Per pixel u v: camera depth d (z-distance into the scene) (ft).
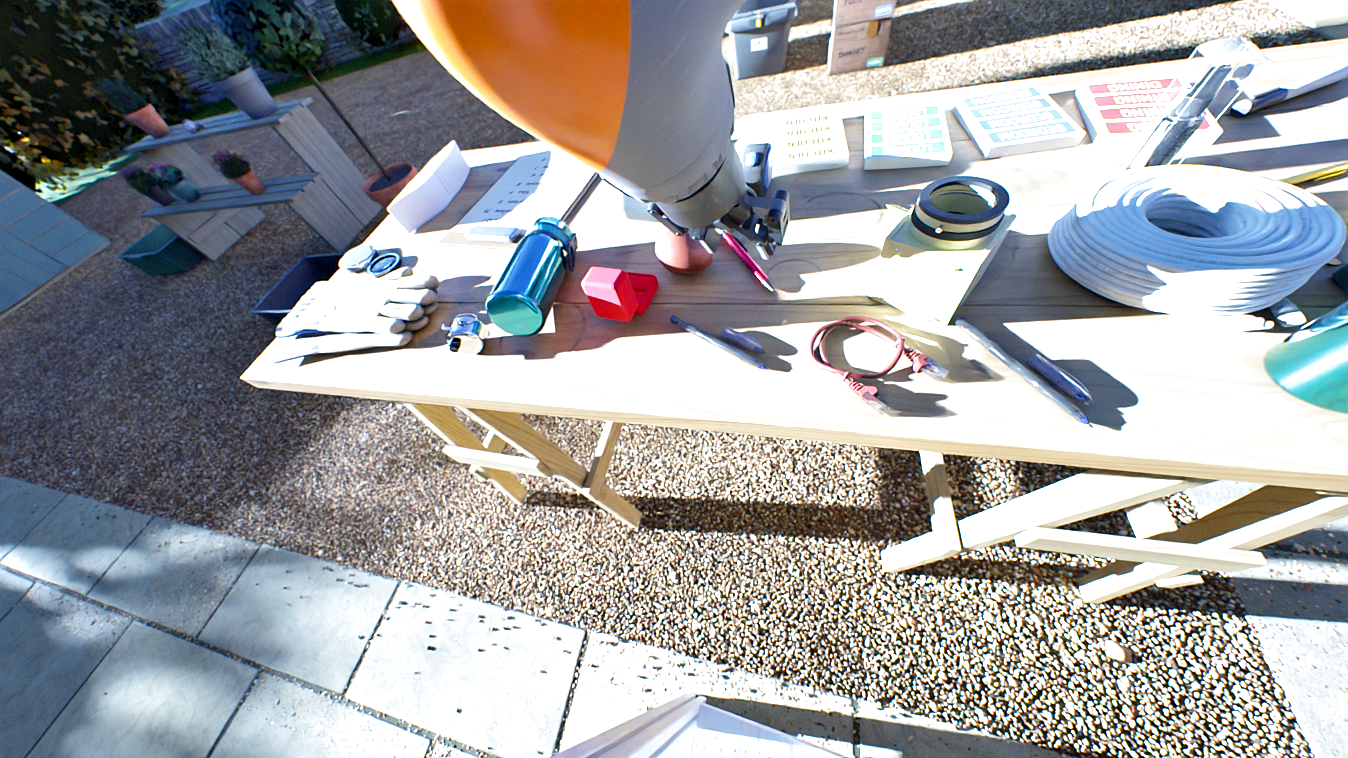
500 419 2.313
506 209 2.384
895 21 8.665
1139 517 2.272
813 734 2.687
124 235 11.289
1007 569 2.977
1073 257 1.293
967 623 2.844
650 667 3.083
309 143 7.331
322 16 17.177
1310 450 0.957
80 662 4.112
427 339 1.883
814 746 2.338
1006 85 2.067
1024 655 2.704
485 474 3.302
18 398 7.399
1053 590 2.862
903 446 1.223
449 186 2.630
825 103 7.370
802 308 1.521
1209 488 2.986
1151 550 1.692
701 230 1.366
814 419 1.261
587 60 0.551
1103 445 1.053
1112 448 1.045
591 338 1.664
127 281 9.412
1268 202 1.150
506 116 0.646
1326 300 1.142
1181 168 1.291
